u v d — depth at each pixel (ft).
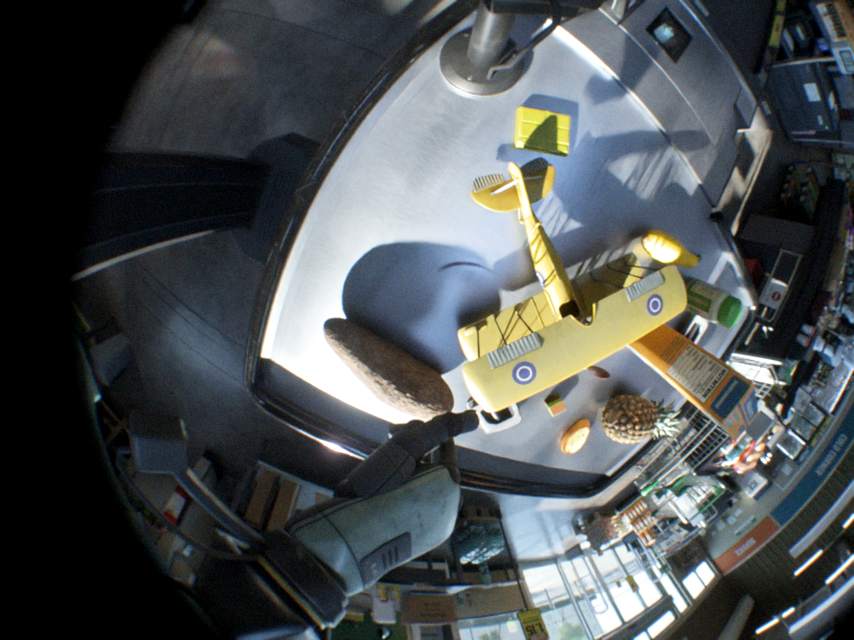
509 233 1.232
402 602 3.079
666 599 9.729
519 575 9.385
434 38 0.705
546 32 0.369
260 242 2.186
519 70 0.889
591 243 1.374
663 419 1.866
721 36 0.965
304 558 0.184
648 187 1.343
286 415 1.115
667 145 1.271
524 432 1.786
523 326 1.247
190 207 0.958
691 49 0.995
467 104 0.944
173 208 0.751
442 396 1.210
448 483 0.481
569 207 1.265
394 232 1.075
